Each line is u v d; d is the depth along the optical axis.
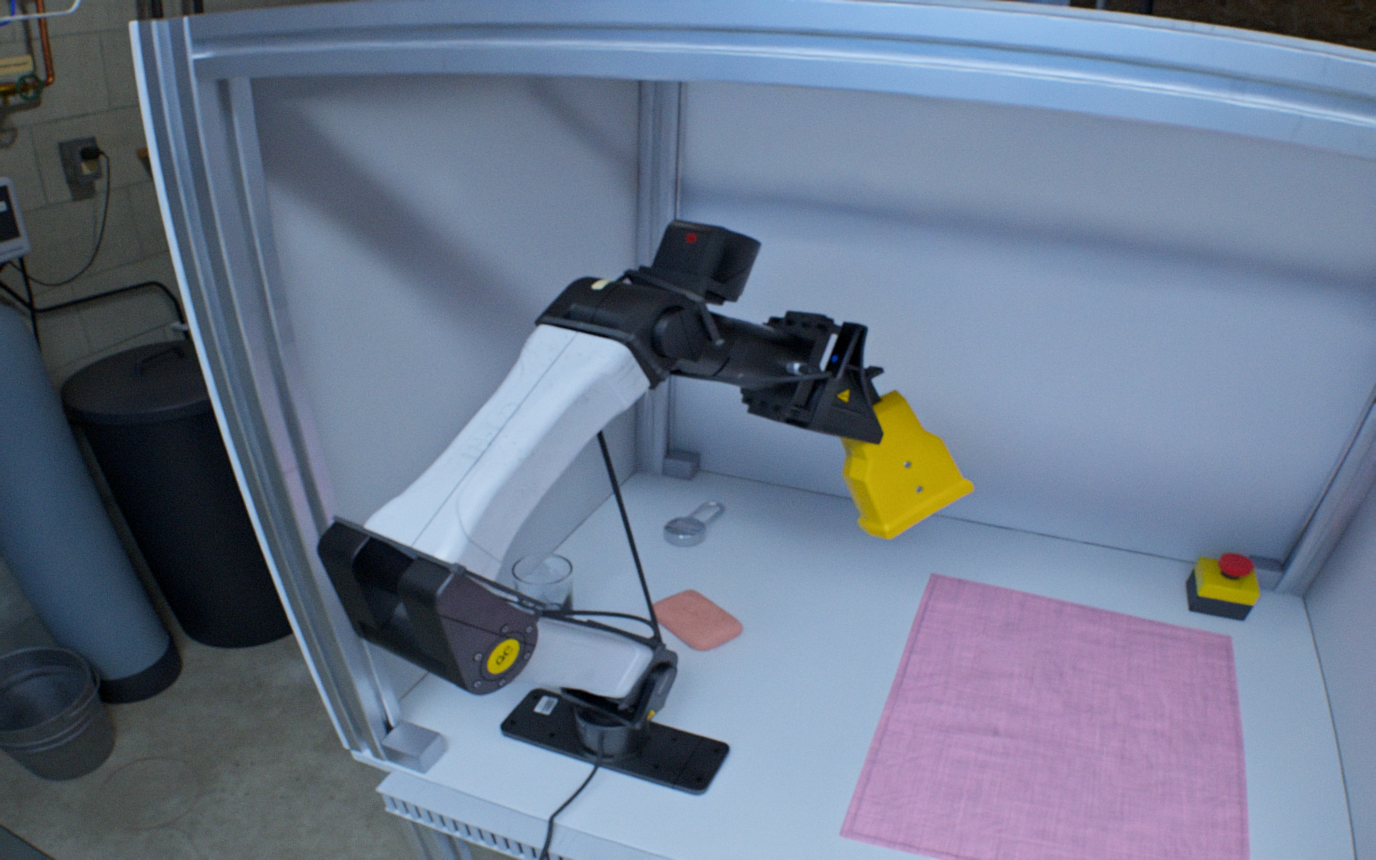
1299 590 1.012
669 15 0.312
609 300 0.530
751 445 1.219
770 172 0.990
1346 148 0.258
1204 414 0.974
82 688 1.670
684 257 0.577
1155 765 0.769
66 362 1.716
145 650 1.760
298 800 1.588
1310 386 0.910
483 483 0.470
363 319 0.645
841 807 0.730
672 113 0.947
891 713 0.837
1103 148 0.852
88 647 1.661
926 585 1.035
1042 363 1.010
